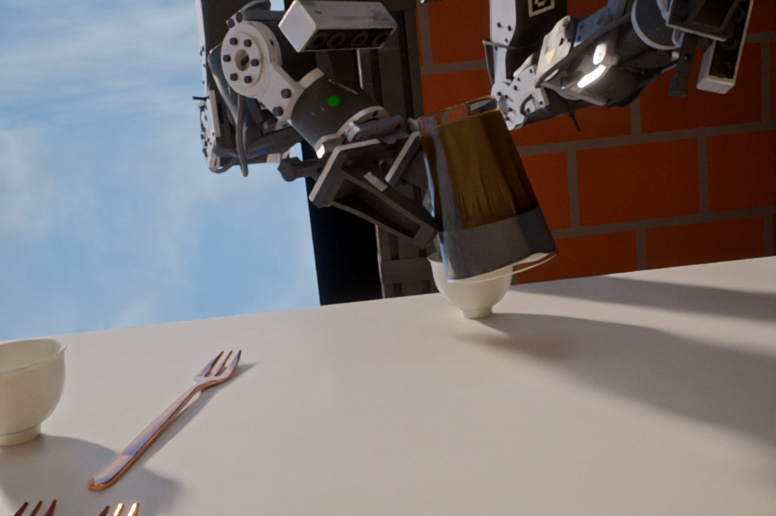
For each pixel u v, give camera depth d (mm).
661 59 690
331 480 368
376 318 651
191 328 680
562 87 765
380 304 697
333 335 613
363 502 344
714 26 555
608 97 782
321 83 552
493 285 598
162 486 380
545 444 383
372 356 550
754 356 475
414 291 832
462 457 378
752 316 554
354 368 528
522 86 841
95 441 445
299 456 398
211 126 723
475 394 459
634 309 601
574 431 395
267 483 372
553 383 464
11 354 484
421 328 608
